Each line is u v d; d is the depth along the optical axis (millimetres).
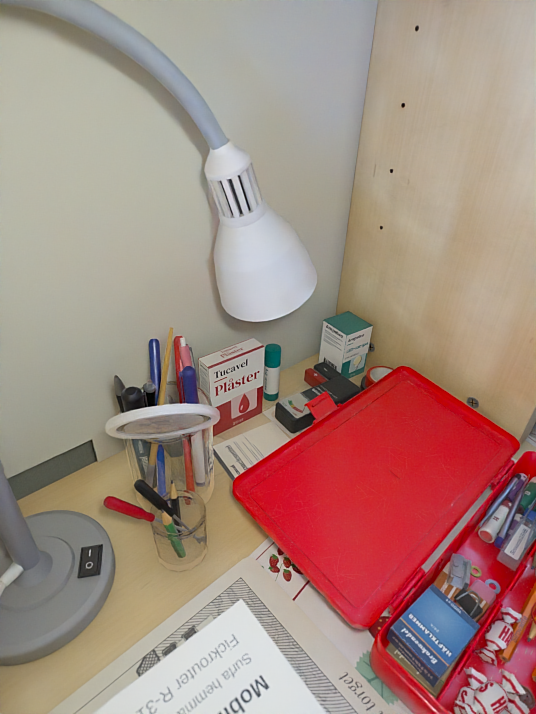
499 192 424
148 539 406
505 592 338
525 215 414
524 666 328
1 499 297
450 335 518
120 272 395
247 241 330
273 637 339
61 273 361
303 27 405
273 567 386
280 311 361
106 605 357
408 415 490
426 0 413
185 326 472
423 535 381
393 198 511
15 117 295
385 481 419
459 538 385
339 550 362
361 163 527
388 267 550
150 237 399
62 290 368
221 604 358
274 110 425
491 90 399
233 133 407
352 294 610
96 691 307
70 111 315
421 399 512
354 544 368
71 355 400
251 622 259
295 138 456
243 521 424
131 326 428
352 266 593
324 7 410
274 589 369
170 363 482
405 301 549
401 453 447
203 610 354
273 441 510
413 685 290
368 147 513
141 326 436
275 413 538
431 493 416
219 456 489
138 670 318
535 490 444
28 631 320
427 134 456
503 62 385
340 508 392
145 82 338
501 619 355
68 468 498
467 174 440
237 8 359
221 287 366
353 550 364
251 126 416
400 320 564
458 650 309
